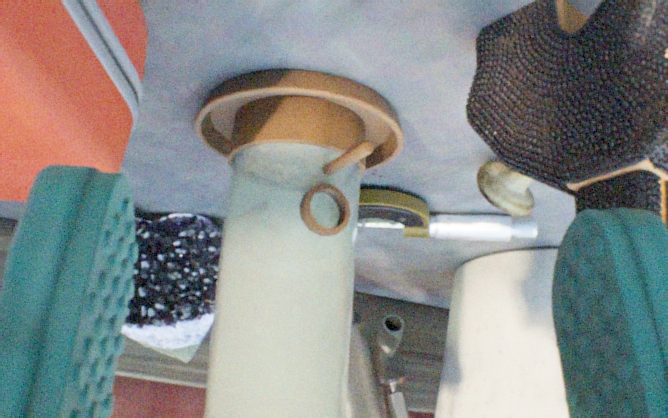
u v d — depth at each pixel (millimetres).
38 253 72
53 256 72
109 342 80
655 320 75
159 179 493
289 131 345
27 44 186
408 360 787
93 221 77
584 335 85
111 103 248
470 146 407
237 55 330
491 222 504
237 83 342
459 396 576
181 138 425
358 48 317
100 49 230
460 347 597
